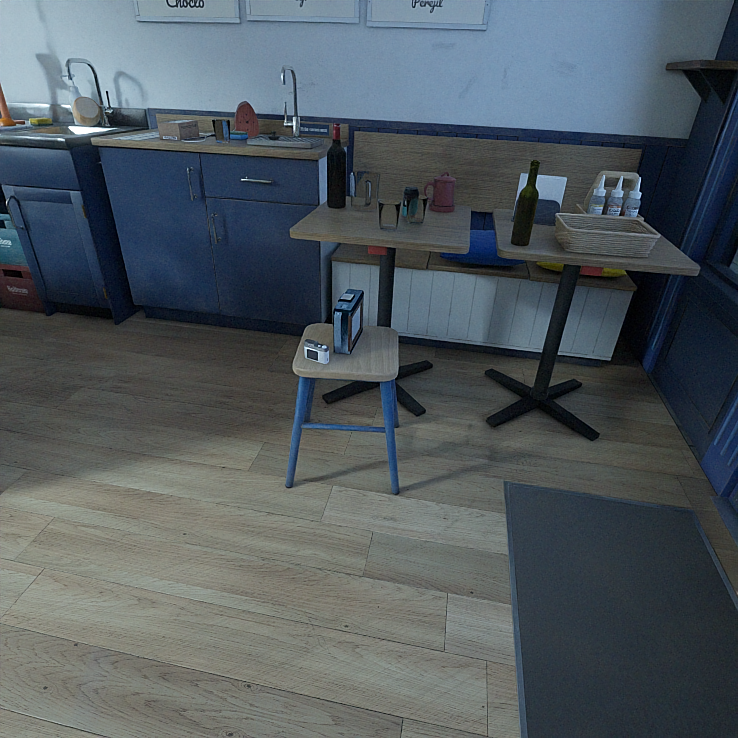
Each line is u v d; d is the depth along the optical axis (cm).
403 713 104.8
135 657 112.6
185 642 116.0
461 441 185.5
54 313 267.2
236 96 245.8
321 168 208.9
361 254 231.3
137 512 149.6
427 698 107.6
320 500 156.9
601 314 220.2
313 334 160.0
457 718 104.3
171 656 113.1
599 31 205.9
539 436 190.0
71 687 106.4
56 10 240.7
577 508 157.7
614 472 173.7
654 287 236.1
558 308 183.7
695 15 197.4
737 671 114.5
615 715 105.5
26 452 170.7
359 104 237.4
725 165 187.1
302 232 158.7
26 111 267.9
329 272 245.7
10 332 246.6
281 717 103.2
